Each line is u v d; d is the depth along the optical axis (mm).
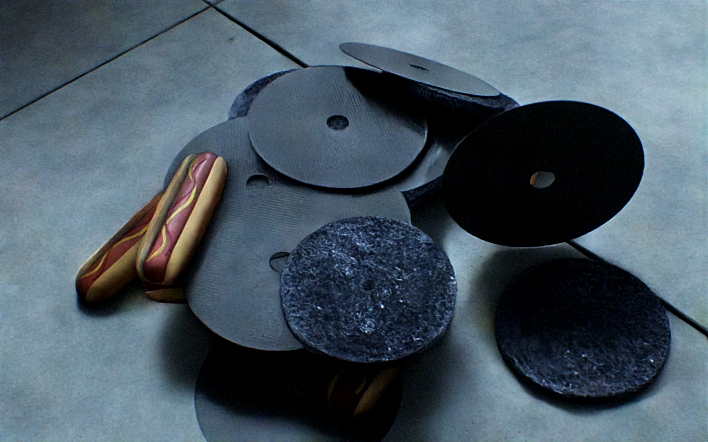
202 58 1148
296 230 865
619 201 873
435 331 784
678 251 899
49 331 881
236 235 862
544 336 831
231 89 1104
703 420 777
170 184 868
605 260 898
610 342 823
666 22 1140
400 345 778
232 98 1093
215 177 870
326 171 904
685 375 807
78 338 873
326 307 798
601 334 828
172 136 1055
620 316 837
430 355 837
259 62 1136
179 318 882
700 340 830
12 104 1111
